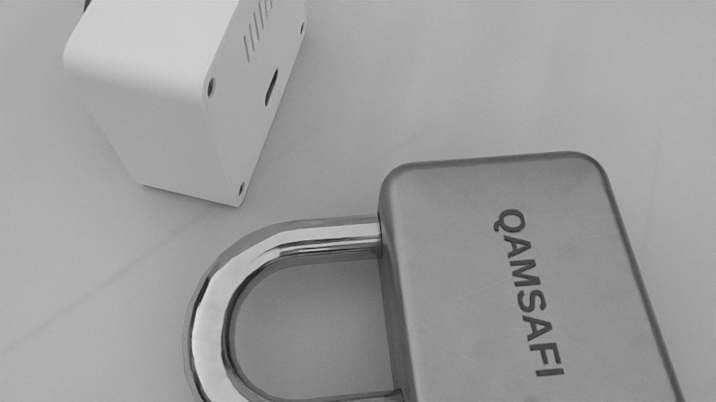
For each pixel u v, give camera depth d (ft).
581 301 0.309
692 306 0.386
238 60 0.330
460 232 0.323
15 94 0.437
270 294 0.378
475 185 0.337
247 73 0.350
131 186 0.408
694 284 0.393
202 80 0.288
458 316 0.303
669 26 0.490
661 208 0.416
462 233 0.323
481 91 0.455
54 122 0.428
